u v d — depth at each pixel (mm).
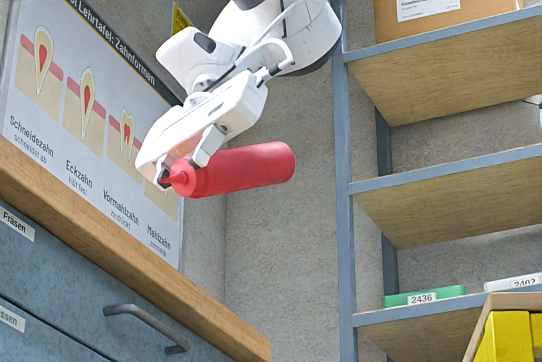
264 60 1394
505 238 2590
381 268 2695
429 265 2644
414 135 2819
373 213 2488
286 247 2836
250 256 2870
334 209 2825
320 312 2713
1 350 959
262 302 2795
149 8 2776
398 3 2607
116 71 2541
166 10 2865
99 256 1119
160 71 2737
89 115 2391
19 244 1015
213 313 1287
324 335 2681
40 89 2230
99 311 1120
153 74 2712
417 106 2732
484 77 2617
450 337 2329
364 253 2733
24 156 994
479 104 2722
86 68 2417
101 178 2386
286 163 1378
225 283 2867
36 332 1013
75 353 1065
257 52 1386
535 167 2299
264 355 1398
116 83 2530
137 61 2647
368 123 2895
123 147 2503
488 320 880
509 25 2433
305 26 1345
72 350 1061
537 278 2211
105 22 2529
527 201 2436
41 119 2213
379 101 2712
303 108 3005
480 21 2442
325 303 2718
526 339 859
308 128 2969
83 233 1072
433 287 2615
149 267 1168
